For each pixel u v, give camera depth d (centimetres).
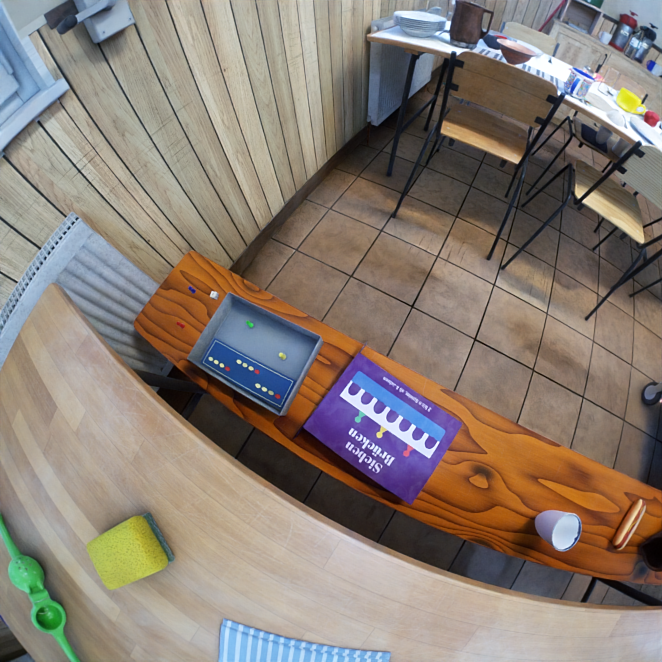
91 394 26.6
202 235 86.7
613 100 72.9
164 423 26.0
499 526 43.4
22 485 19.6
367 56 110.1
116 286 55.0
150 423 25.9
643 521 39.0
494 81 60.1
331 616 18.5
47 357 28.1
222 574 19.8
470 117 99.5
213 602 18.2
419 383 55.7
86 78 29.3
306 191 133.6
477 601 18.8
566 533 37.0
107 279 51.5
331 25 77.8
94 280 48.2
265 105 79.3
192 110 57.5
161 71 43.1
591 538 39.8
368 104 134.1
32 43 14.8
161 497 22.6
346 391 51.3
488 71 58.0
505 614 17.7
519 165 84.5
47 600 11.1
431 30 74.4
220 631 16.6
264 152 92.8
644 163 50.3
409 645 16.8
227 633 16.3
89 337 29.7
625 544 35.5
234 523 22.3
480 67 58.1
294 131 100.7
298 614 18.4
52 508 19.5
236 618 17.6
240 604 18.4
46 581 13.9
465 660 15.3
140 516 20.2
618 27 96.2
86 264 44.7
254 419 52.2
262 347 58.2
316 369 56.7
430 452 46.8
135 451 24.4
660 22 70.2
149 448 24.7
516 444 50.2
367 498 83.9
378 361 57.5
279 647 16.1
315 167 129.9
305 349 58.2
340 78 104.5
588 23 113.2
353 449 47.0
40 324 30.1
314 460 49.4
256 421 52.1
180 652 14.3
